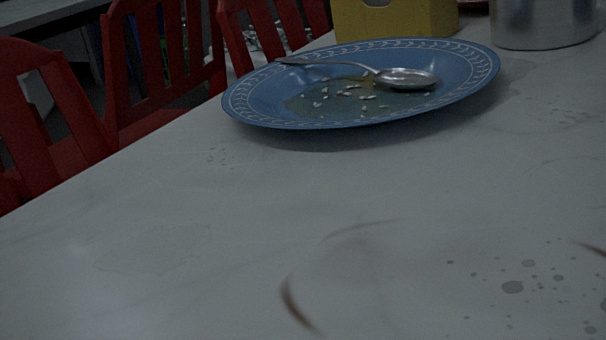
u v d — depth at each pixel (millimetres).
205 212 448
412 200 415
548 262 332
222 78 1616
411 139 502
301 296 341
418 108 501
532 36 643
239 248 396
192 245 409
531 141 464
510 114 515
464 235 368
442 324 303
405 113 492
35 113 2046
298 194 449
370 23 760
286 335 314
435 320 306
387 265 354
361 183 448
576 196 386
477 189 414
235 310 340
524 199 393
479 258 345
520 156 445
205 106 666
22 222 483
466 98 563
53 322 357
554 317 294
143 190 499
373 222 398
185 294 361
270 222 420
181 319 340
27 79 3243
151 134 615
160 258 401
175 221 443
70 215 480
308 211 424
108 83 1238
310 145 525
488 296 316
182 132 605
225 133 584
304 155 509
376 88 615
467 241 362
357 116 556
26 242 452
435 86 592
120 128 1289
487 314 304
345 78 660
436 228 380
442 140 491
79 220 470
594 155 429
